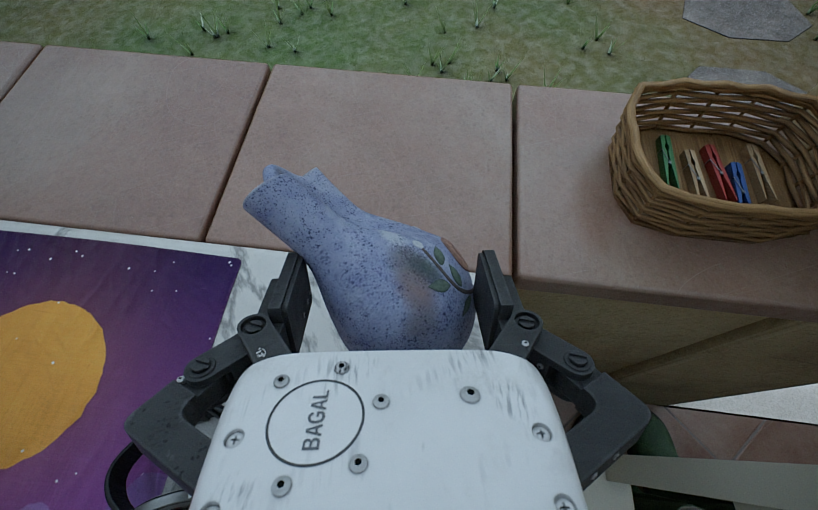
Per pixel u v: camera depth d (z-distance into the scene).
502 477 0.095
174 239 0.384
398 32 1.688
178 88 0.497
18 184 0.432
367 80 0.503
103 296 0.352
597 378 0.138
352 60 1.610
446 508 0.088
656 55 1.620
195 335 0.336
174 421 0.125
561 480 0.096
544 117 0.474
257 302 0.350
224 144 0.457
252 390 0.117
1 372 0.323
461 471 0.095
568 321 0.557
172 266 0.365
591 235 0.402
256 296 0.353
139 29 1.701
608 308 0.494
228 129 0.467
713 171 0.419
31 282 0.358
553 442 0.104
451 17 1.732
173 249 0.374
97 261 0.367
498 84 0.499
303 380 0.119
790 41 1.657
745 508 0.358
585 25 1.706
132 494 0.285
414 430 0.104
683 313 0.478
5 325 0.340
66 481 0.288
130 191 0.428
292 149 0.453
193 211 0.416
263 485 0.093
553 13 1.743
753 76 1.558
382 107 0.482
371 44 1.654
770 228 0.360
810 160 0.402
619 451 0.120
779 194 0.416
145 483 0.288
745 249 0.395
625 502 0.540
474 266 0.387
